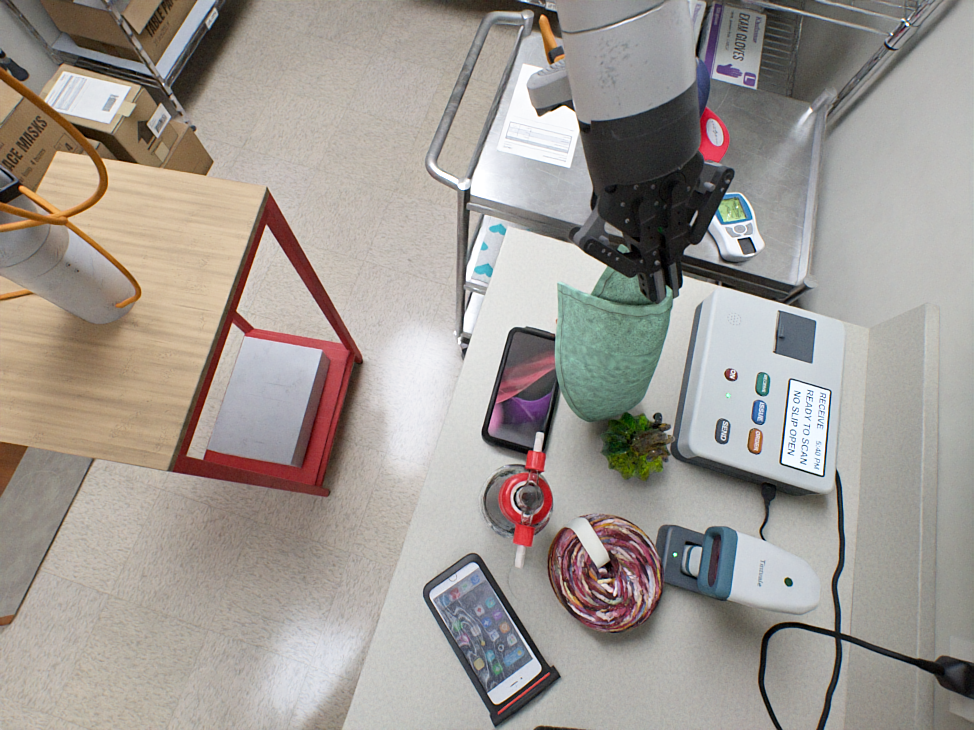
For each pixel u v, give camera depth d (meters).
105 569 1.460
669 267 0.403
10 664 1.380
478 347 0.752
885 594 0.614
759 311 0.713
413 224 1.842
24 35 1.702
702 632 0.643
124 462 0.667
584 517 0.627
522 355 0.730
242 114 1.971
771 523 0.687
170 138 1.670
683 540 0.642
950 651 0.504
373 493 1.547
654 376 0.747
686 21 0.281
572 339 0.546
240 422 1.352
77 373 0.702
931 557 0.584
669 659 0.632
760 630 0.646
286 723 1.357
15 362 0.704
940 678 0.468
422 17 2.156
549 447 0.710
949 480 0.599
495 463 0.701
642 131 0.306
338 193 1.873
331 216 1.842
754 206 0.915
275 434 1.345
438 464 0.698
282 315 1.718
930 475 0.613
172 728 1.346
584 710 0.613
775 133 0.968
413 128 1.975
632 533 0.600
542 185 0.915
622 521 0.608
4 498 1.277
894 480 0.650
